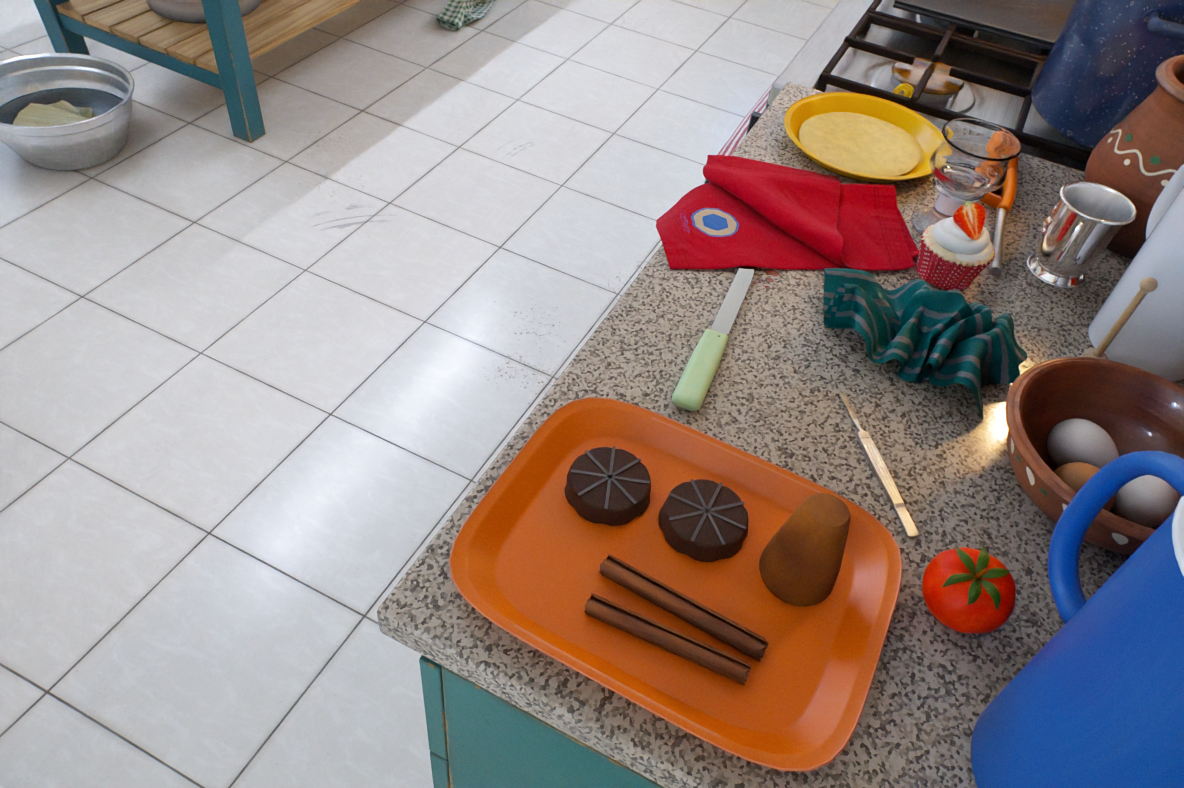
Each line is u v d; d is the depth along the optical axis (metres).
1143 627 0.382
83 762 1.331
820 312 0.806
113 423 1.774
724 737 0.505
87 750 1.343
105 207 2.246
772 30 3.362
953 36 1.235
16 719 1.366
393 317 2.068
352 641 1.501
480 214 2.382
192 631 1.487
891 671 0.563
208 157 2.440
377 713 1.421
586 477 0.621
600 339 0.753
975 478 0.683
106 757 1.338
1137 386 0.682
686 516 0.605
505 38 3.109
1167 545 0.377
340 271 2.163
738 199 0.917
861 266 0.852
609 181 2.553
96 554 1.570
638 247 2.348
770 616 0.578
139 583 1.539
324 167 2.461
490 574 0.577
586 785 0.584
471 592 0.553
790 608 0.584
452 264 2.224
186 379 1.873
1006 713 0.493
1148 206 0.841
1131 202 0.826
